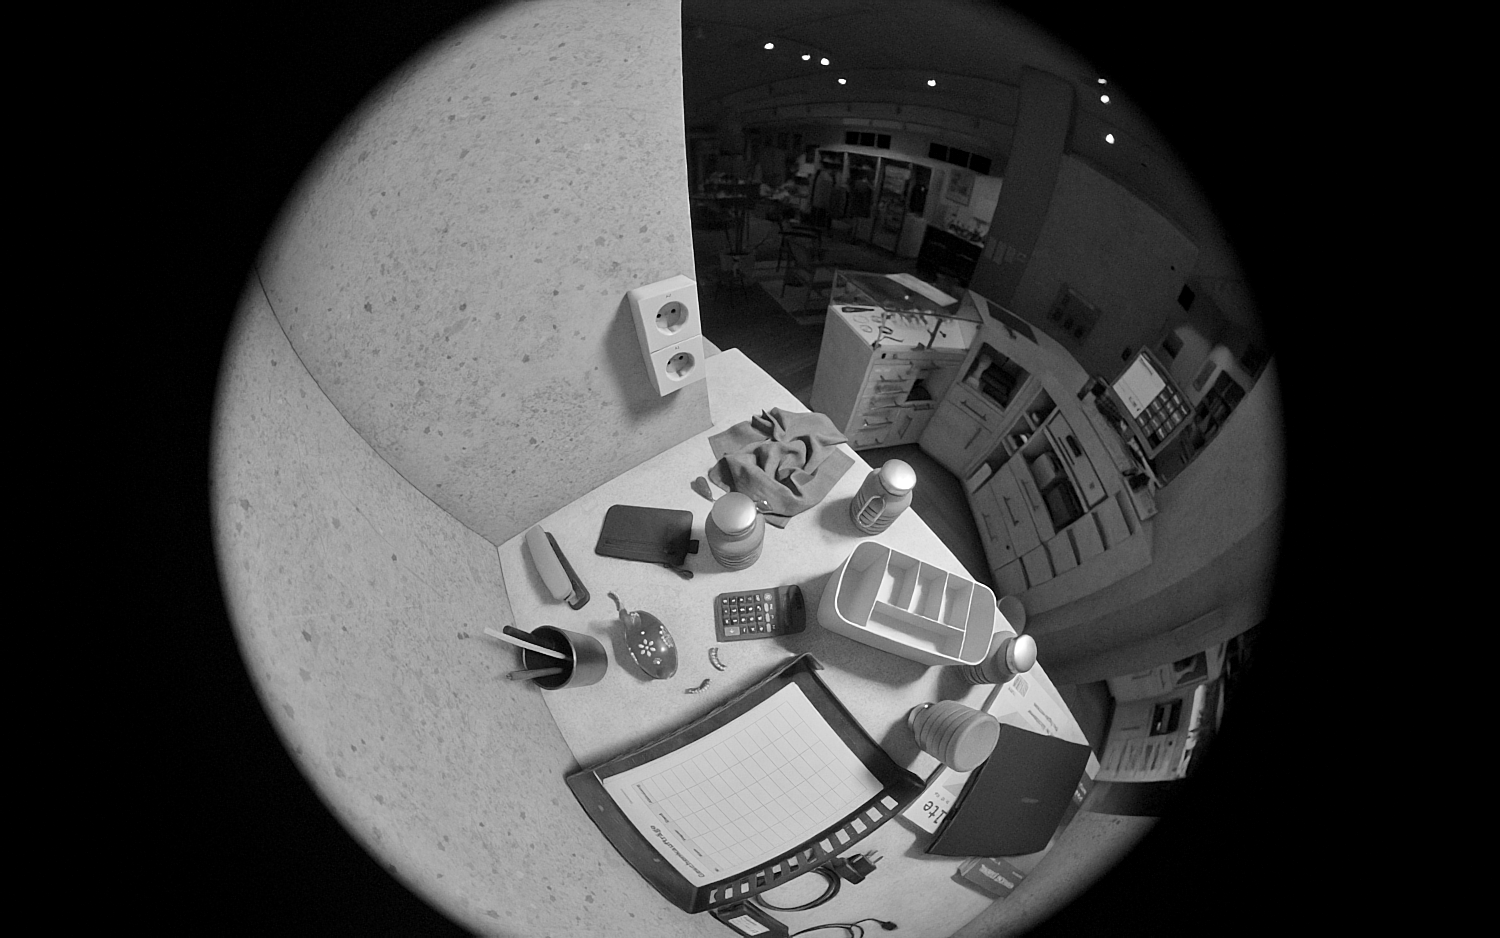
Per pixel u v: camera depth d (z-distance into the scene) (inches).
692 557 16.66
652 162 7.35
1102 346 46.47
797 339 95.74
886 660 13.21
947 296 42.99
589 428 15.65
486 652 9.63
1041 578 35.00
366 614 3.80
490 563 14.56
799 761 10.13
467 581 11.29
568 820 5.49
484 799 3.30
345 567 3.59
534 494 16.02
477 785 3.59
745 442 20.99
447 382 8.46
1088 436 26.34
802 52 36.54
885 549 13.03
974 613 12.17
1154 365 14.29
